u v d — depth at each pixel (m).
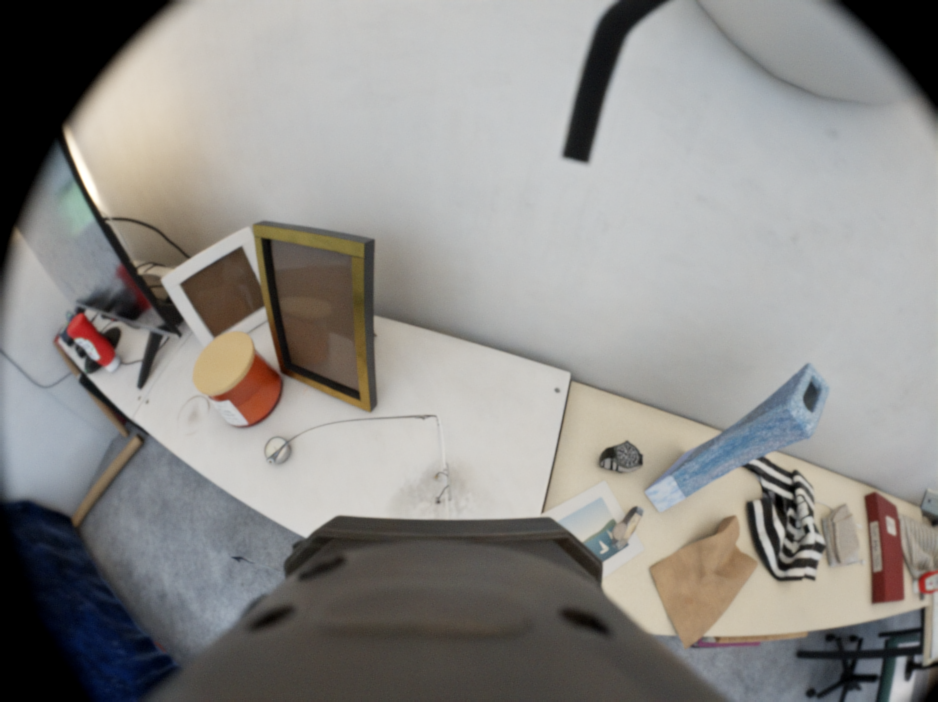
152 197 0.389
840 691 0.684
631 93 0.206
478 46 0.196
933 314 0.196
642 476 0.503
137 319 0.370
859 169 0.152
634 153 0.257
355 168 0.337
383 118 0.275
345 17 0.164
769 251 0.282
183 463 0.987
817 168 0.181
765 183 0.224
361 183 0.356
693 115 0.202
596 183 0.298
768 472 0.536
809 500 0.494
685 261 0.340
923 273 0.174
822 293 0.286
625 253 0.360
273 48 0.183
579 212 0.334
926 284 0.179
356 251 0.290
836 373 0.367
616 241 0.350
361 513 0.378
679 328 0.426
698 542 0.431
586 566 0.106
